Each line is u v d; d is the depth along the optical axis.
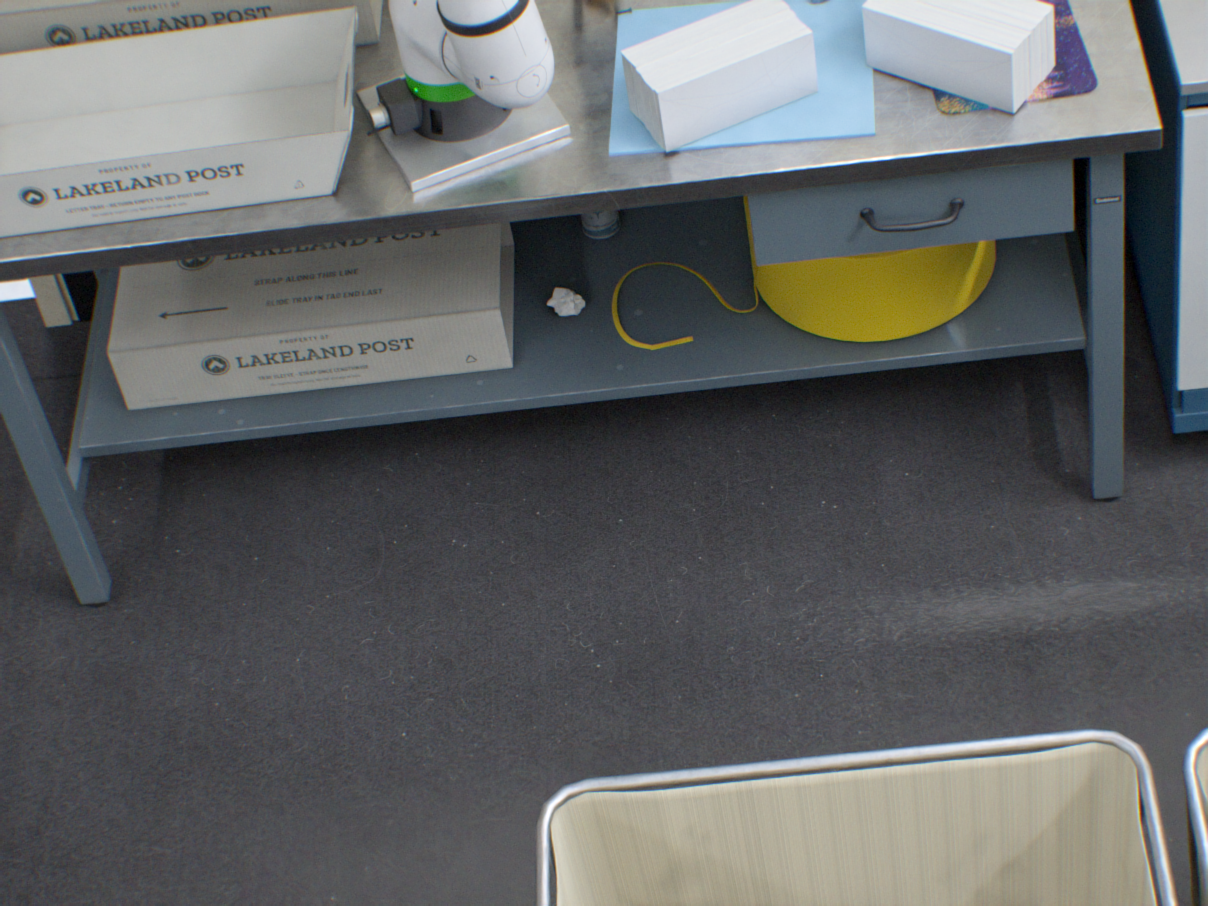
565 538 4.418
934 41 3.756
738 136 3.799
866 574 4.283
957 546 4.299
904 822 2.965
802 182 3.762
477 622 4.316
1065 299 4.331
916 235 3.877
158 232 3.822
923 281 4.235
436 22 3.662
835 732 4.073
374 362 4.363
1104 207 3.869
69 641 4.398
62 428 4.752
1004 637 4.159
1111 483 4.285
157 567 4.488
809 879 3.031
